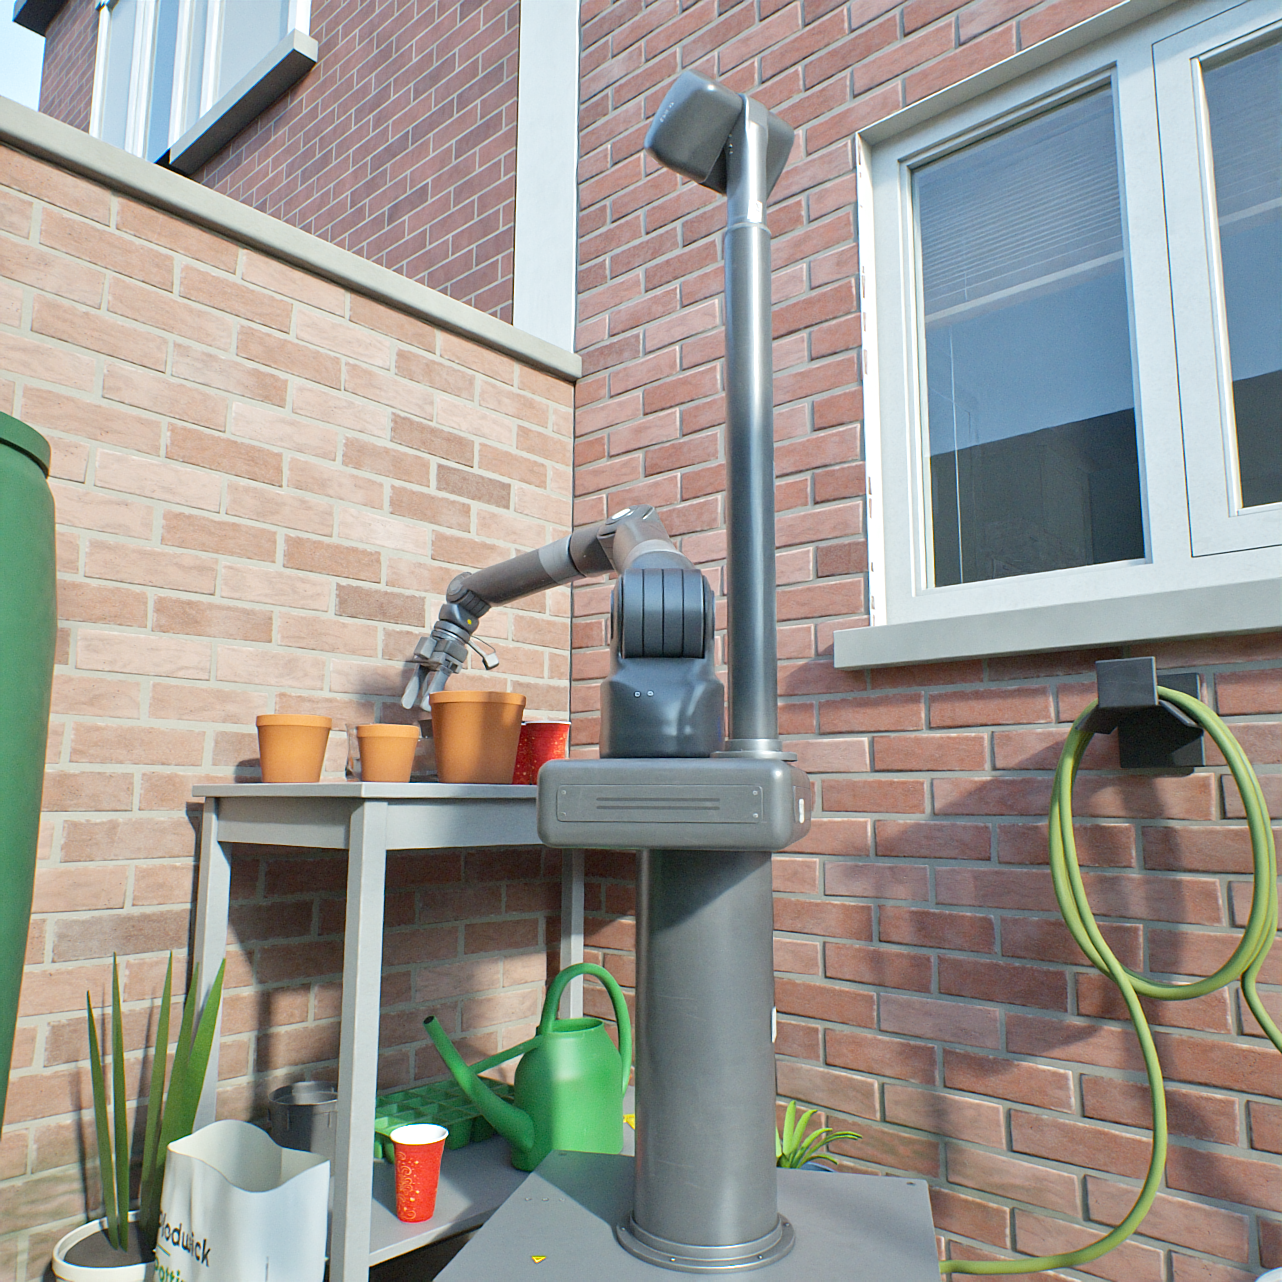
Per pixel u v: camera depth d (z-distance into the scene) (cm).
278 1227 113.5
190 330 180.9
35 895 154.1
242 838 159.4
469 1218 143.2
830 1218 118.4
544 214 268.6
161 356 176.5
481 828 151.7
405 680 207.5
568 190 263.1
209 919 163.0
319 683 193.1
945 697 178.2
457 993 209.6
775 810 97.6
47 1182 151.7
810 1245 111.2
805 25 216.7
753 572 106.0
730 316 111.3
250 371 188.7
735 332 110.5
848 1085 182.2
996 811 169.9
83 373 166.8
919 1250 110.1
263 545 187.4
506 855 222.5
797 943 192.7
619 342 244.1
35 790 116.9
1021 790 167.5
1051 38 178.9
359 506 203.6
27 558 115.1
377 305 211.2
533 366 243.5
